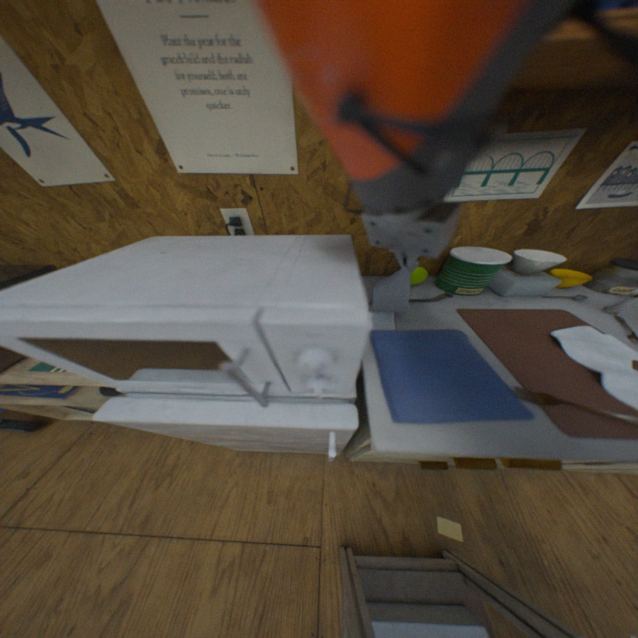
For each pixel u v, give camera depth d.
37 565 0.663
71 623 0.576
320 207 0.512
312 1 0.077
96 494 0.808
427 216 0.214
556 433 0.266
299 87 0.118
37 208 0.541
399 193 0.164
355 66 0.090
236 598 0.604
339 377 0.295
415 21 0.076
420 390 0.316
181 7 0.294
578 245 0.569
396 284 0.373
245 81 0.348
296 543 0.691
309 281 0.254
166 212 0.537
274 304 0.212
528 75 0.285
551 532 0.701
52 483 0.840
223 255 0.341
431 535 0.701
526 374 0.340
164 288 0.246
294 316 0.196
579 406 0.282
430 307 0.514
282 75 0.341
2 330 0.220
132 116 0.389
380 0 0.071
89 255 0.660
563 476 0.827
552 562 0.648
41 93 0.368
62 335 0.224
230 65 0.335
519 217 0.514
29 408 0.884
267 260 0.318
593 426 0.271
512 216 0.513
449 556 0.618
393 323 0.463
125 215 0.547
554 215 0.507
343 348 0.224
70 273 0.290
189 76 0.346
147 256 0.344
